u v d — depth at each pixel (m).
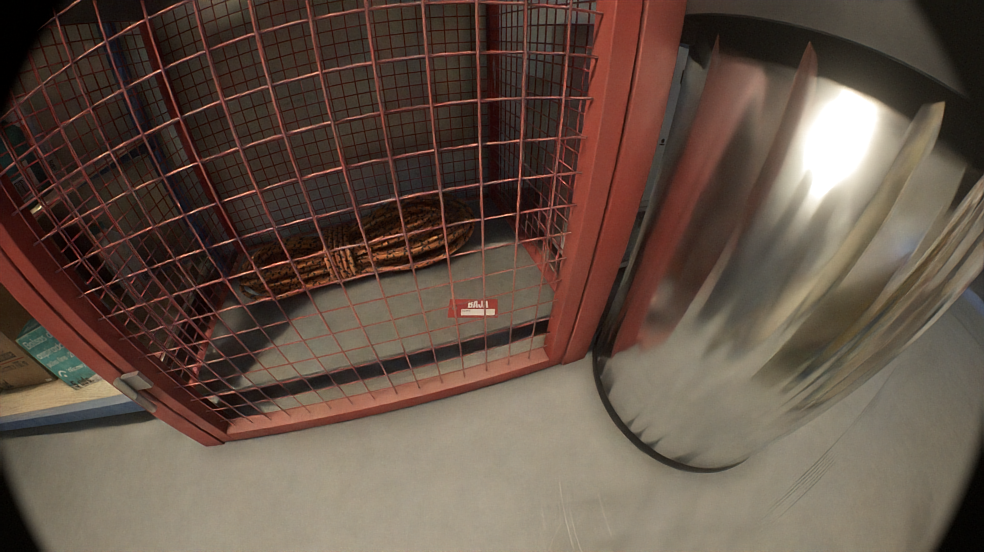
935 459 0.261
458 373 0.522
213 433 0.400
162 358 0.431
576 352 0.551
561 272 0.419
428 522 0.378
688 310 0.289
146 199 0.536
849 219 0.130
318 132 0.634
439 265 0.648
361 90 0.604
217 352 0.477
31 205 0.209
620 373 0.443
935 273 0.094
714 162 0.219
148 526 0.288
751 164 0.183
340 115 0.626
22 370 0.278
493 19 0.540
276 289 0.531
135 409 0.371
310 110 0.592
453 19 0.551
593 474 0.424
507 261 0.654
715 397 0.290
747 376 0.248
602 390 0.507
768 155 0.167
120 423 0.412
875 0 0.052
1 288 0.218
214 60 0.427
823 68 0.105
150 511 0.308
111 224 0.517
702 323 0.275
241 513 0.351
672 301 0.310
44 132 0.145
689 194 0.260
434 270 0.636
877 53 0.071
